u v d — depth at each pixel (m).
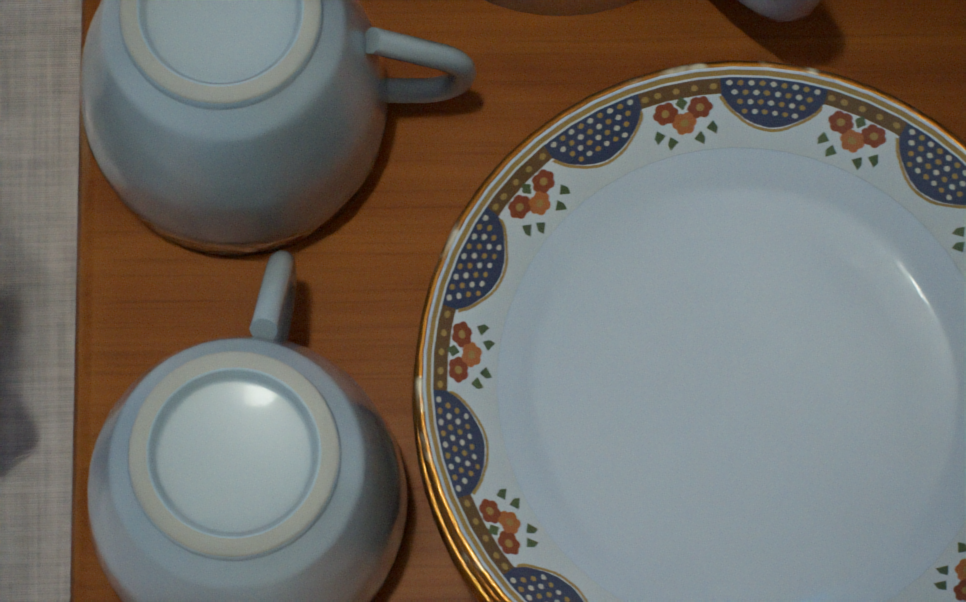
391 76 0.518
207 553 0.429
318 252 0.508
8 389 0.520
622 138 0.470
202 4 0.456
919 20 0.526
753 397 0.468
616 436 0.464
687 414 0.466
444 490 0.447
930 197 0.470
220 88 0.450
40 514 0.514
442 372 0.455
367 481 0.445
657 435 0.465
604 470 0.462
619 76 0.520
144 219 0.498
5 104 0.535
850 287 0.473
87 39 0.480
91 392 0.499
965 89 0.523
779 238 0.474
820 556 0.459
